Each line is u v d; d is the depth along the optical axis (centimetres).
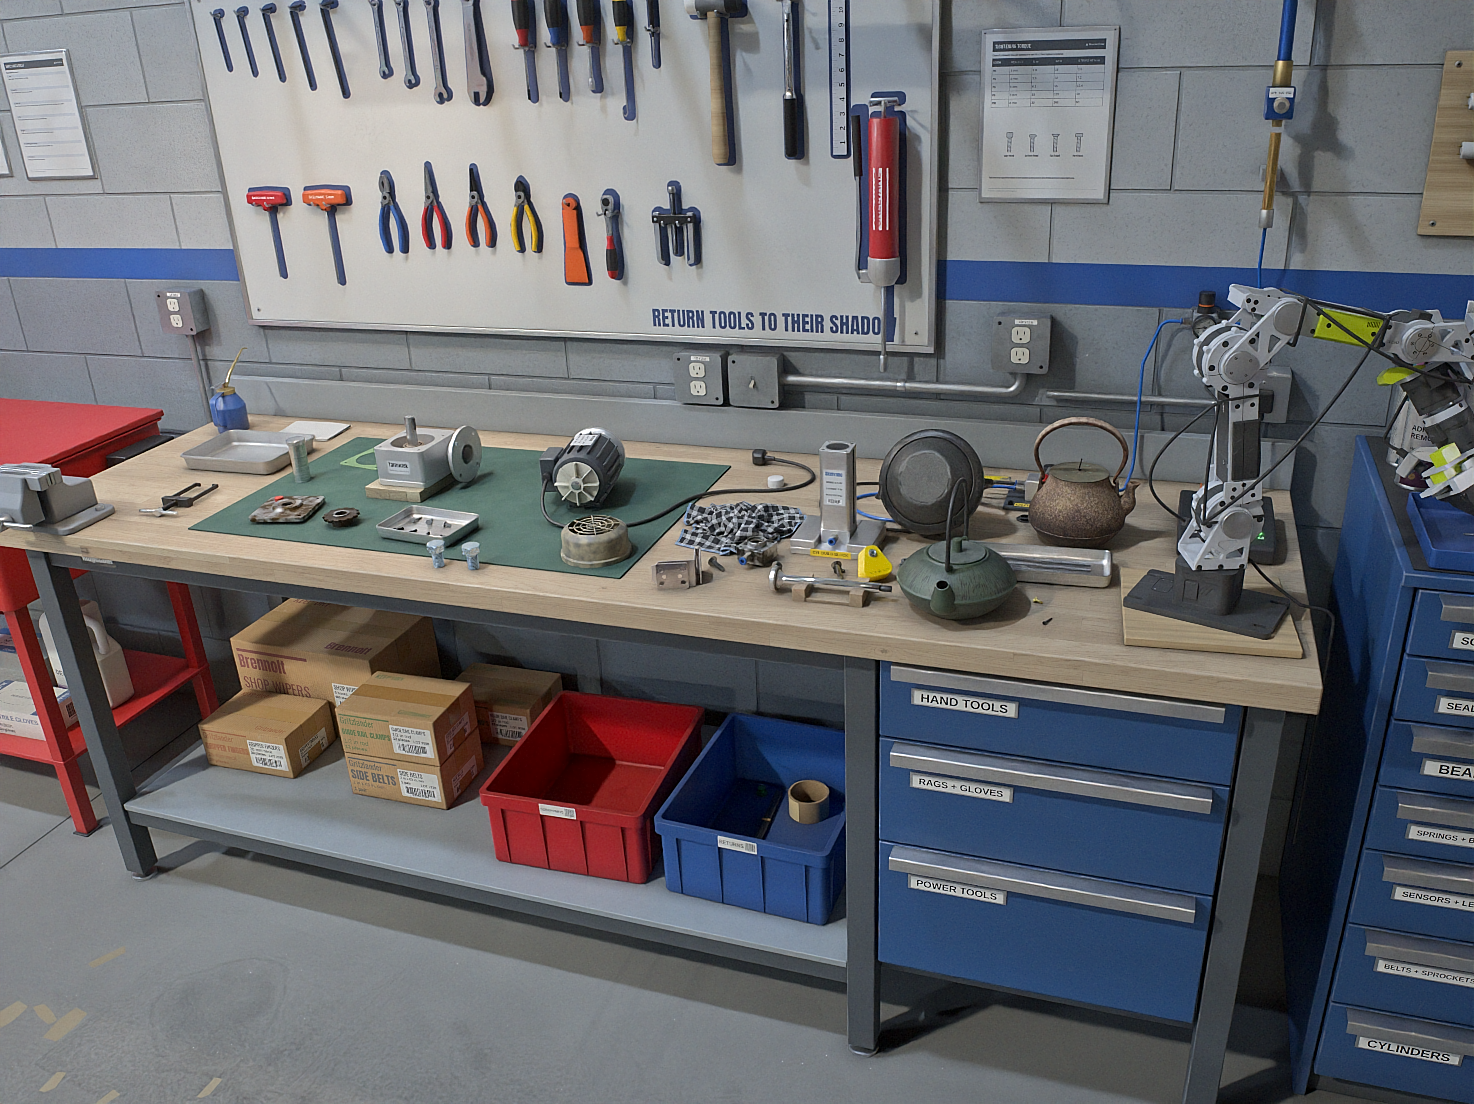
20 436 279.8
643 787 260.6
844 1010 228.3
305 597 219.3
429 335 272.5
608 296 251.8
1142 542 201.0
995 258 224.1
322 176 263.1
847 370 242.7
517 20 230.4
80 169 286.3
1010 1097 207.8
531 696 277.2
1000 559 179.7
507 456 254.5
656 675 289.9
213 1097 214.9
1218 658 164.9
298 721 271.4
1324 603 229.2
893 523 213.1
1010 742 180.5
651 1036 224.5
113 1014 234.4
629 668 291.8
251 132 264.6
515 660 302.9
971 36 210.0
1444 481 157.8
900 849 194.3
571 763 270.3
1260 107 199.3
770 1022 226.4
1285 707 159.6
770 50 220.6
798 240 233.4
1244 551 168.5
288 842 248.8
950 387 233.7
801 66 220.0
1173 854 178.8
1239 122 201.3
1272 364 215.1
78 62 274.6
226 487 246.3
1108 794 174.6
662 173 237.1
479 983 238.9
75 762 283.5
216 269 285.1
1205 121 203.0
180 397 305.3
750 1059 218.4
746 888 221.8
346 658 273.5
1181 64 200.7
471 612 207.4
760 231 235.2
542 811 229.8
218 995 238.3
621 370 259.8
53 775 313.5
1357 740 183.6
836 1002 230.2
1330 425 215.9
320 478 247.5
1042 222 218.7
